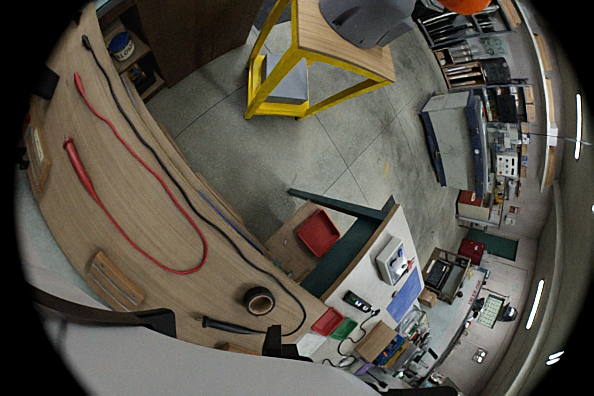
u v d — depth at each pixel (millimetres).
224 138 943
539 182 1702
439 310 2124
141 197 158
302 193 1026
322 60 406
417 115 1884
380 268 479
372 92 1451
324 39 355
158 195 171
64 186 79
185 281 196
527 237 2589
